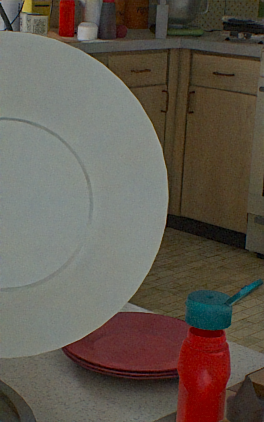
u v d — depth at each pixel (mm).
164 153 4419
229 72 4159
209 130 4279
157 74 4273
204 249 4346
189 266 4098
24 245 600
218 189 4296
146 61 4204
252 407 796
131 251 617
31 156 588
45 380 1194
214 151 4277
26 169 590
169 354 1250
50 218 598
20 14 3828
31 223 597
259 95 4005
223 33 4239
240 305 3659
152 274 3977
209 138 4286
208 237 4504
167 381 1205
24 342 627
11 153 587
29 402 1135
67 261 604
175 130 4426
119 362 1220
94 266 610
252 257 4256
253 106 4086
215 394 875
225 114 4200
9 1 3808
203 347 883
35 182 592
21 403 721
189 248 4352
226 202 4275
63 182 593
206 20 4962
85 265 606
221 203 4296
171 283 3876
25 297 605
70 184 594
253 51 4020
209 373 872
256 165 4073
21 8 3801
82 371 1224
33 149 587
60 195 595
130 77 4155
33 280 605
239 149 4176
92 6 4113
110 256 612
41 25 3732
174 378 1214
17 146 586
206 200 4356
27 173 590
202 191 4364
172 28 4381
